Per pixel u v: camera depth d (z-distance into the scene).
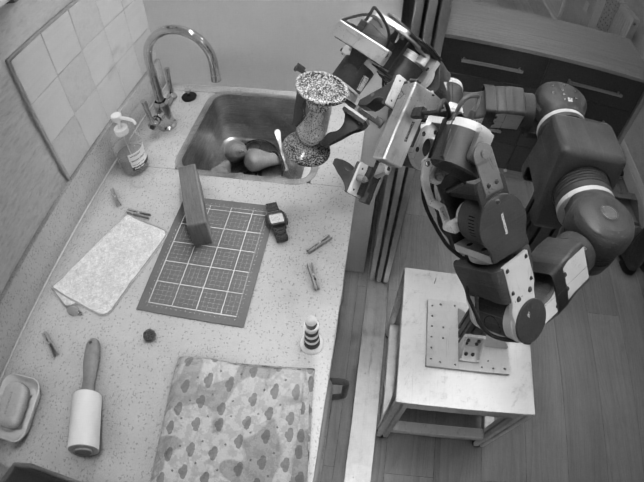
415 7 0.948
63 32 0.773
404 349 1.240
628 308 1.855
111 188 1.001
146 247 0.895
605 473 1.414
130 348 0.762
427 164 0.512
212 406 0.697
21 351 0.743
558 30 1.857
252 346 0.775
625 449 1.464
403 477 1.440
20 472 0.478
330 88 0.639
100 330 0.781
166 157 1.066
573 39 1.812
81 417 0.623
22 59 0.677
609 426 1.526
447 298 1.343
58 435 0.655
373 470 1.456
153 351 0.761
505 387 1.170
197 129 1.133
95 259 0.872
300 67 0.698
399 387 1.171
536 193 0.721
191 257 0.884
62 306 0.807
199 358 0.731
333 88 0.641
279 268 0.876
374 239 1.997
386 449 1.501
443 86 0.739
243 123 1.312
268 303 0.829
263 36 1.109
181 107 1.192
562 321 1.818
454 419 1.567
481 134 0.433
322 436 0.916
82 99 0.888
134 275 0.854
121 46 0.998
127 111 1.076
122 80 1.037
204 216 0.857
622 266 1.981
